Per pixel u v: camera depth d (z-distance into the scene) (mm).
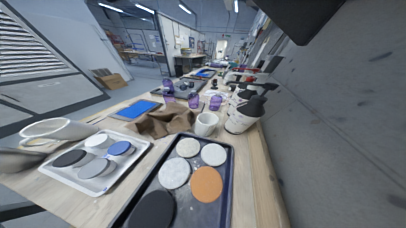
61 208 174
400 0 120
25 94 1077
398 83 100
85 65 1906
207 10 5897
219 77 1062
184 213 178
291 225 145
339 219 104
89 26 1831
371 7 148
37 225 584
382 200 86
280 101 284
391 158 89
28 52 1015
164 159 257
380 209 85
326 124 149
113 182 197
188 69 3650
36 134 233
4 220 210
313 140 158
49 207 174
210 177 213
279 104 283
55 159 206
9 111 1028
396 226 76
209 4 5671
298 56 279
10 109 1029
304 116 190
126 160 250
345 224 100
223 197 199
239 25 5980
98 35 2001
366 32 142
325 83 174
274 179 181
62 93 1322
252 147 287
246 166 260
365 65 130
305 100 201
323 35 218
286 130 222
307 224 128
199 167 248
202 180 207
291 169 176
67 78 1317
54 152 257
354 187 103
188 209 183
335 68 166
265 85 194
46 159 241
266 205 166
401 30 111
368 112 112
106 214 172
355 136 115
